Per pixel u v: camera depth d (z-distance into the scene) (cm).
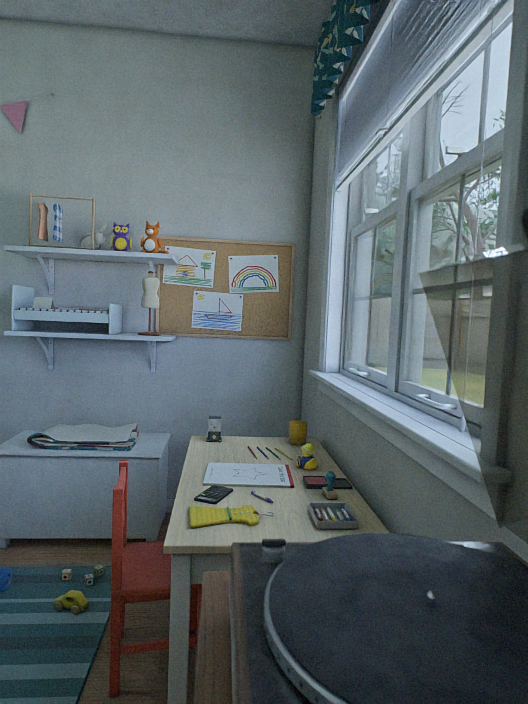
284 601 42.5
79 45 244.1
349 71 184.8
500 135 94.9
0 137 244.1
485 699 32.2
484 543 60.4
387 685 33.1
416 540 55.6
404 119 130.2
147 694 137.2
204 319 259.1
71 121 246.5
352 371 179.7
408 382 137.3
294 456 180.3
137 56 246.9
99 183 250.0
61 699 133.5
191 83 250.3
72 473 216.7
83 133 247.5
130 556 152.0
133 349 258.0
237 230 258.0
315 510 126.4
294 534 114.6
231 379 263.9
